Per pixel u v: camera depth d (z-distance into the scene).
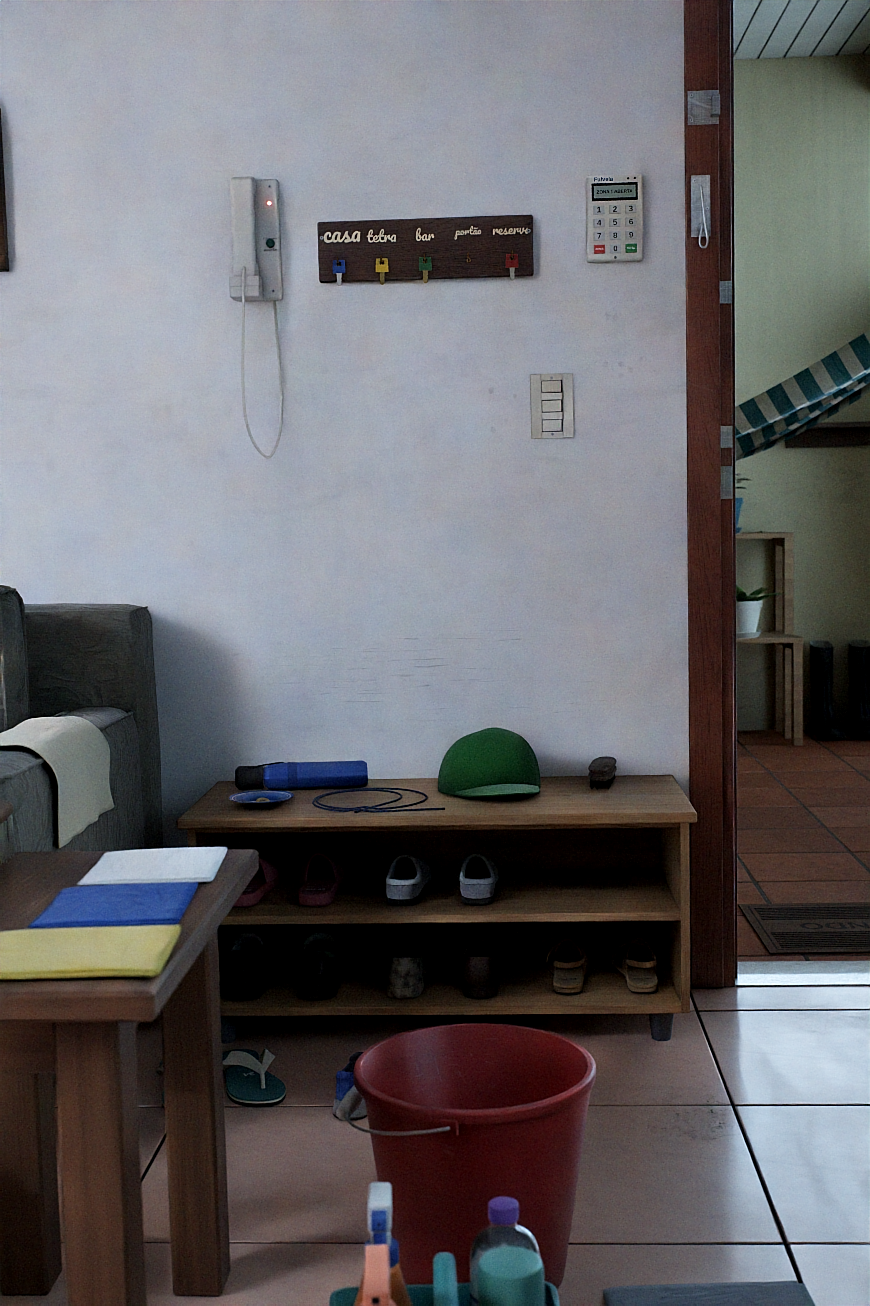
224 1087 2.387
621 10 2.666
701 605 2.749
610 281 2.713
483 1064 1.886
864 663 5.860
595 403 2.736
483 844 2.819
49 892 1.605
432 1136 1.636
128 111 2.729
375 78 2.700
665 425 2.733
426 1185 1.655
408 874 2.759
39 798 2.070
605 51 2.674
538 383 2.729
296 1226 1.913
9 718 2.454
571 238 2.709
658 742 2.790
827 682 5.875
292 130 2.717
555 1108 1.640
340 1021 2.689
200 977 1.705
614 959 2.718
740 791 4.772
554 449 2.748
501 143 2.699
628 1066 2.436
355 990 2.627
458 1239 1.656
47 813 2.100
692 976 2.818
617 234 2.679
